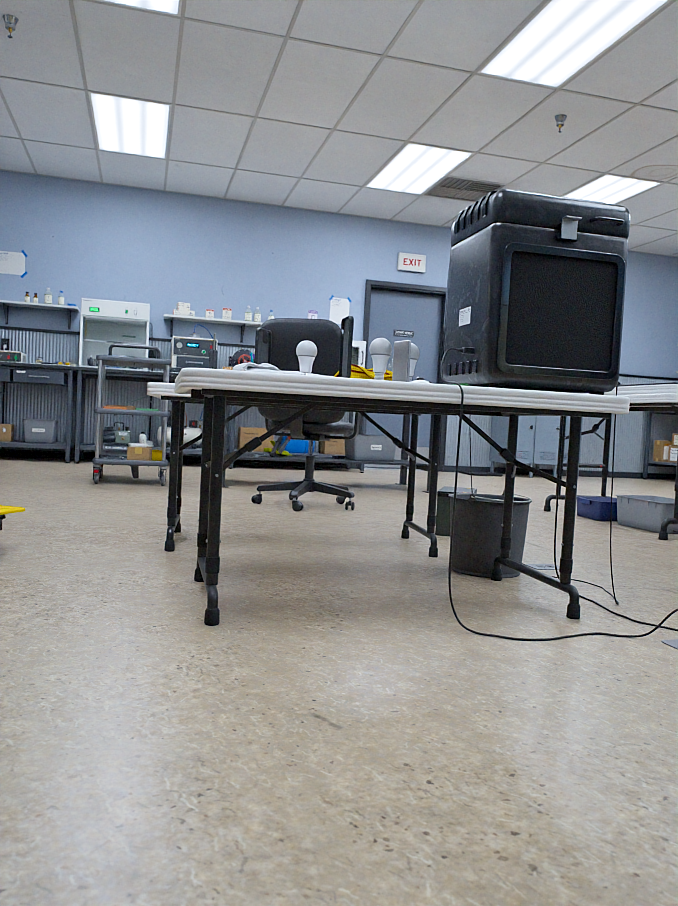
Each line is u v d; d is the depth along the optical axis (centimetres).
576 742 121.7
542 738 122.6
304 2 398.5
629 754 118.1
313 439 424.6
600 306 193.1
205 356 715.4
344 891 79.9
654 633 192.2
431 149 599.5
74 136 612.1
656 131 542.2
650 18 395.7
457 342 205.6
